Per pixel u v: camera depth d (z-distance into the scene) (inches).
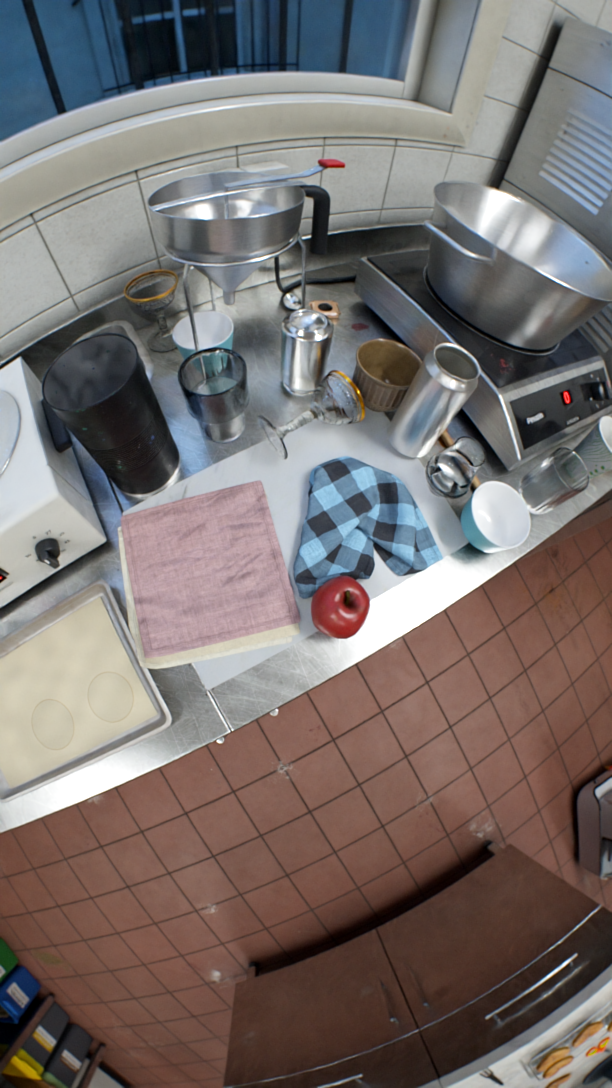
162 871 46.94
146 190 12.74
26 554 15.52
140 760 16.93
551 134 9.01
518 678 52.05
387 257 18.38
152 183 12.44
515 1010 16.53
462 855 47.09
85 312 18.07
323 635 18.02
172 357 21.01
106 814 48.48
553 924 23.95
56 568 16.05
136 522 18.83
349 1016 25.45
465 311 16.53
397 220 20.57
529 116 8.81
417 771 49.82
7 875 45.52
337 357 20.98
